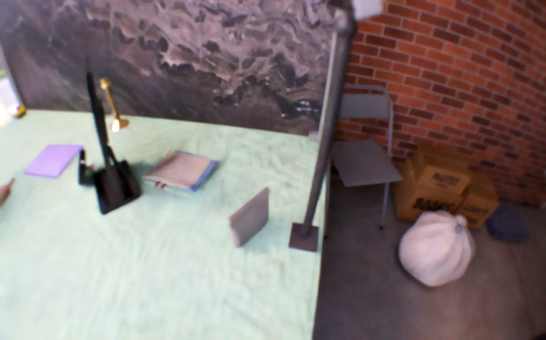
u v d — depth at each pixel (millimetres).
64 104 934
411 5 966
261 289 392
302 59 599
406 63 1184
